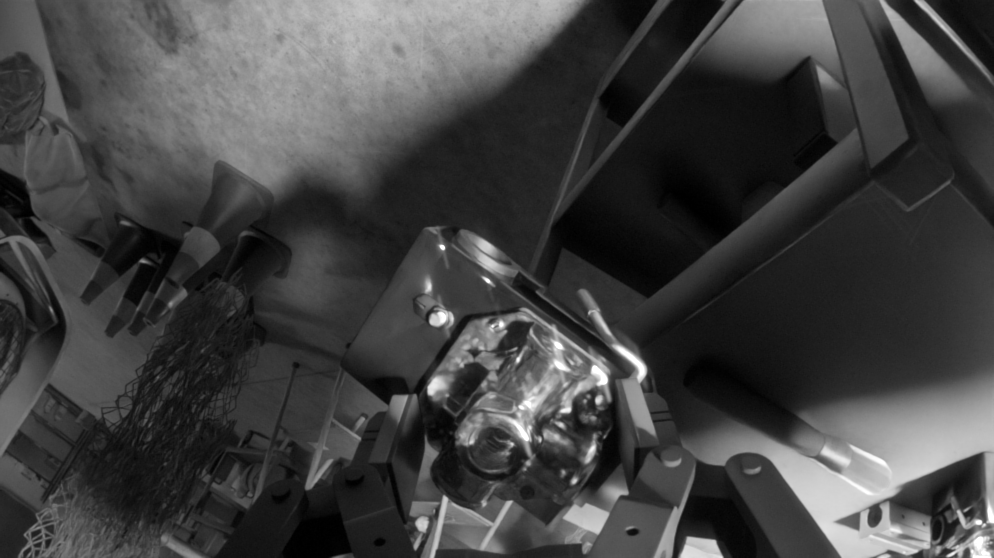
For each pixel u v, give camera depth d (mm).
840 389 344
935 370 299
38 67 1753
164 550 9104
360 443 161
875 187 233
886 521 417
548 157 1395
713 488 126
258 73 1496
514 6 1124
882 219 243
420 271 189
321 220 1909
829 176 226
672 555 126
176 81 1626
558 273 1702
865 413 353
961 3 767
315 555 136
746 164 630
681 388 404
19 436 7445
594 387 174
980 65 411
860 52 237
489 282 184
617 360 187
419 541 3080
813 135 437
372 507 128
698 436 446
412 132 1482
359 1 1229
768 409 363
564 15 1103
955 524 344
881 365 314
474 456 154
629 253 804
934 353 290
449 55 1267
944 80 460
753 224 272
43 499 7768
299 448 4237
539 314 182
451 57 1270
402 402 173
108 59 1648
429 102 1389
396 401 174
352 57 1357
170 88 1659
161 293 2137
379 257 1953
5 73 1645
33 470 7461
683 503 120
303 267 2179
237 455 4351
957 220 225
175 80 1624
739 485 119
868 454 378
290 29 1348
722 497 123
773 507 110
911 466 380
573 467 159
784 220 246
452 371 184
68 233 2414
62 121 2027
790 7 481
